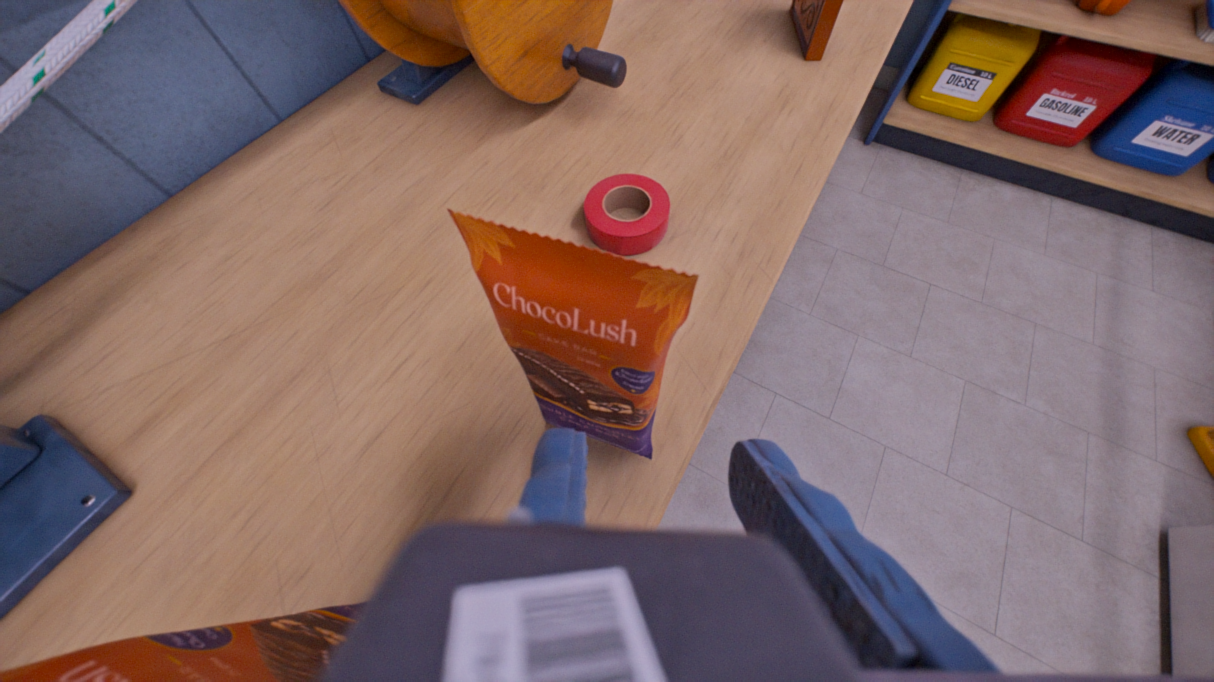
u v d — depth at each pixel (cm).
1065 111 142.7
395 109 47.9
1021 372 123.0
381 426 29.9
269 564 25.9
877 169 165.3
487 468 28.3
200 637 12.3
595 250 11.8
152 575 25.8
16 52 31.4
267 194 41.8
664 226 36.0
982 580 98.5
